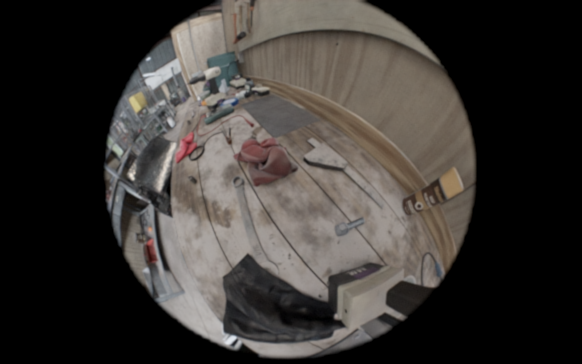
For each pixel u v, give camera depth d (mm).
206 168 270
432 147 128
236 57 725
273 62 447
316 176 269
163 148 535
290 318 76
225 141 333
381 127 259
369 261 153
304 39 229
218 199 224
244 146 245
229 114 443
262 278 136
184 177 248
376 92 206
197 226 181
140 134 617
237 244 176
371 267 122
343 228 177
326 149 295
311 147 324
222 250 165
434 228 131
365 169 289
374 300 51
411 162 203
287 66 403
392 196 240
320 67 293
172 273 440
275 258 168
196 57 875
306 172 278
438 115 77
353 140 360
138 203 597
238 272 136
